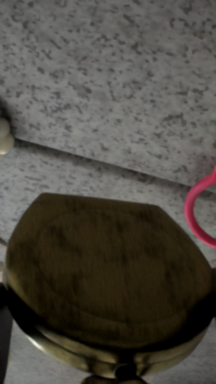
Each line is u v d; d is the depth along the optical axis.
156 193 0.250
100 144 0.231
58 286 0.131
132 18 0.178
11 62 0.204
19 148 0.245
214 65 0.187
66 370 0.476
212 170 0.230
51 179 0.257
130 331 0.126
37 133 0.233
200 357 0.393
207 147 0.219
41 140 0.236
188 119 0.209
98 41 0.188
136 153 0.231
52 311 0.125
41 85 0.211
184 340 0.129
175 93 0.200
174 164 0.232
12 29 0.192
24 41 0.195
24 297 0.128
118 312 0.129
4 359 0.132
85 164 0.245
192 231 0.243
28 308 0.127
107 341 0.123
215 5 0.168
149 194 0.252
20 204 0.280
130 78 0.199
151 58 0.190
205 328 0.134
